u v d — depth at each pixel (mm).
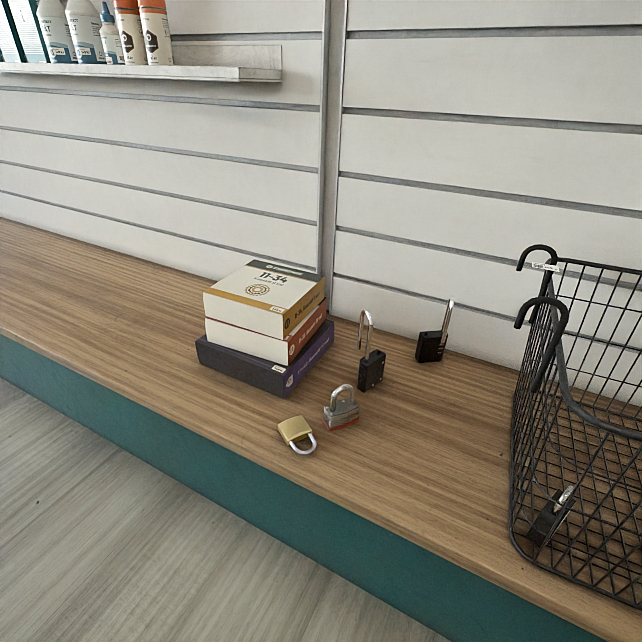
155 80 768
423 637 598
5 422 939
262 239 831
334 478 496
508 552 423
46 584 645
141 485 806
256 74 587
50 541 705
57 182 1085
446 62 529
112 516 748
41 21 719
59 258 1054
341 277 786
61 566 670
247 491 681
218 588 648
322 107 637
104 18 674
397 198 650
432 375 676
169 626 601
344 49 580
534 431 404
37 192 1157
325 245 785
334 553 638
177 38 713
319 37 599
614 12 434
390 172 635
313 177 705
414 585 568
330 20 589
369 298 772
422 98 563
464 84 531
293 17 594
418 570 544
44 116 979
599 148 496
